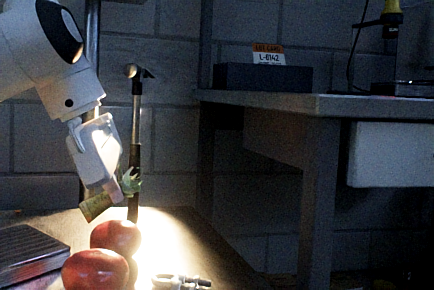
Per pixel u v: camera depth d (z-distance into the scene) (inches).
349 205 56.86
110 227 25.60
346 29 54.85
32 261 22.88
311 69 45.26
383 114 25.57
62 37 18.93
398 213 58.87
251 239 53.75
